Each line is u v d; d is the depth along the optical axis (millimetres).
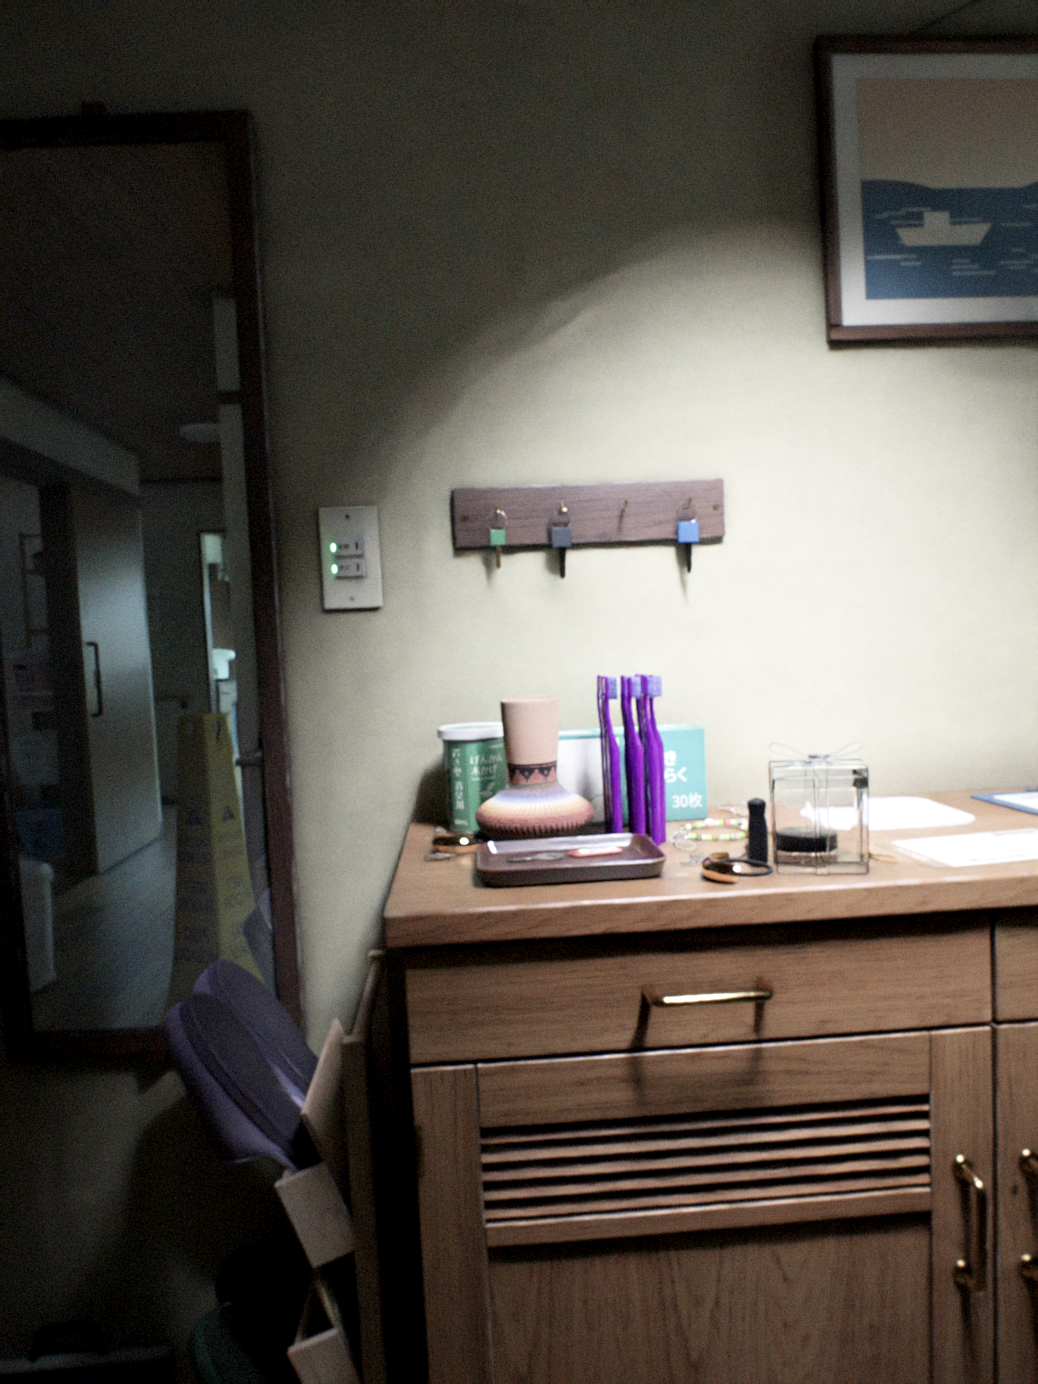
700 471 1188
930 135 1172
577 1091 819
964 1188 840
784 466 1192
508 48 1150
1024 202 1181
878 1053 830
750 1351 846
